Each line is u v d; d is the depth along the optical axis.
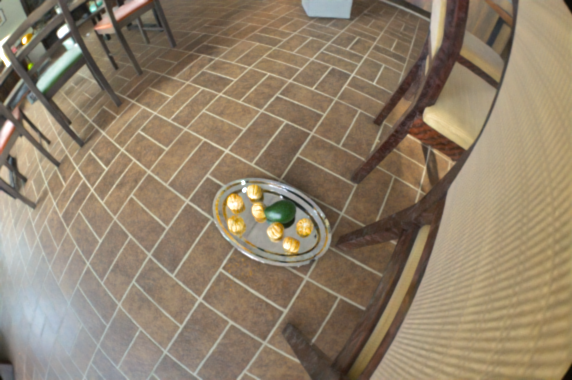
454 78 0.493
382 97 1.098
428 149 0.956
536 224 0.053
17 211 0.818
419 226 0.353
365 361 0.249
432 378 0.074
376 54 1.293
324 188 0.874
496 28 0.622
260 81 1.143
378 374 0.153
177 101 1.101
